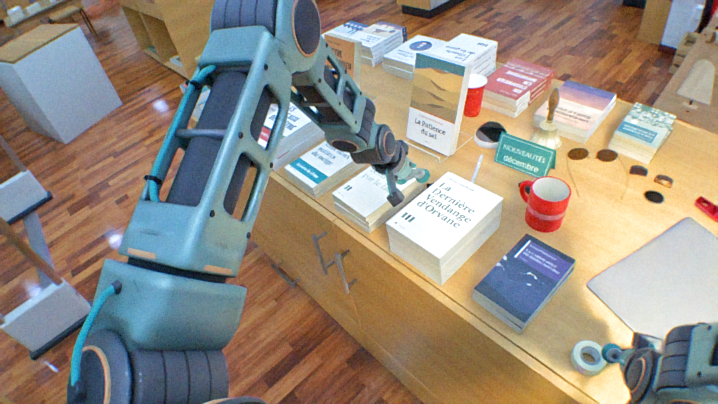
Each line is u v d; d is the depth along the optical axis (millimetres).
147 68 4123
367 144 640
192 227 300
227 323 323
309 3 395
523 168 990
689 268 722
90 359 275
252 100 344
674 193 865
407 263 859
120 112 3475
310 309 1739
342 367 1532
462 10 3832
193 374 298
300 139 1184
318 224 1076
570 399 621
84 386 266
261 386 1528
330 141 639
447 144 1060
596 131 1061
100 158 2964
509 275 749
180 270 300
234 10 376
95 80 3315
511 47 3138
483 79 1149
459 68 947
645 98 2410
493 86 1184
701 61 2265
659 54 2764
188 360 301
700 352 330
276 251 1688
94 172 2837
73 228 2416
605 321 691
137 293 278
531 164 972
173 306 281
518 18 3521
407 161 785
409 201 989
